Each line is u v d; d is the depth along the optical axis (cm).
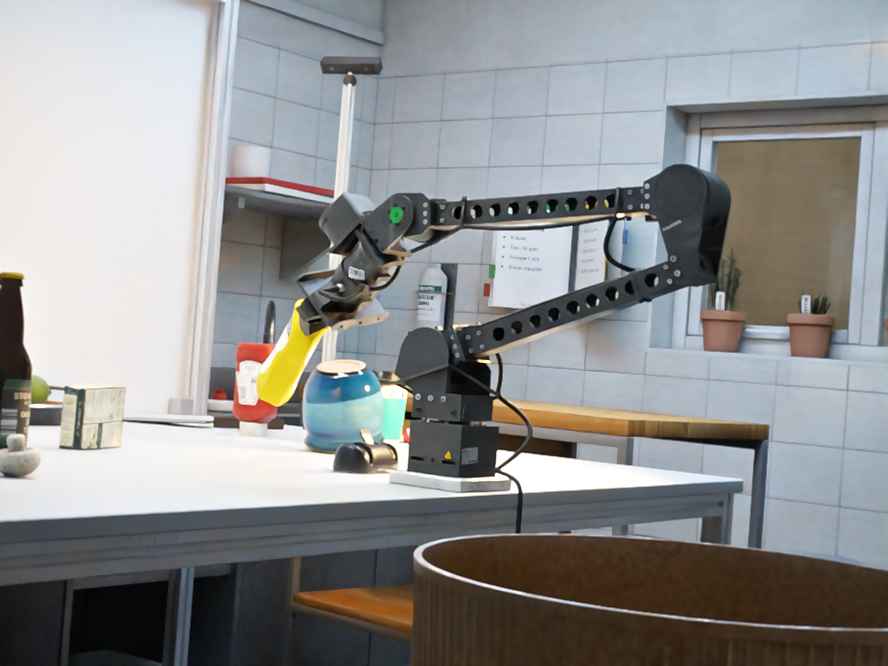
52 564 132.8
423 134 480.3
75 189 294.2
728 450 407.9
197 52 318.9
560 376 442.7
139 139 307.0
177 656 316.2
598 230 423.2
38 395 255.9
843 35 395.0
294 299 466.8
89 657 382.8
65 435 204.7
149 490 159.1
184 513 143.8
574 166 444.2
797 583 56.9
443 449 186.8
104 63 298.6
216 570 367.6
